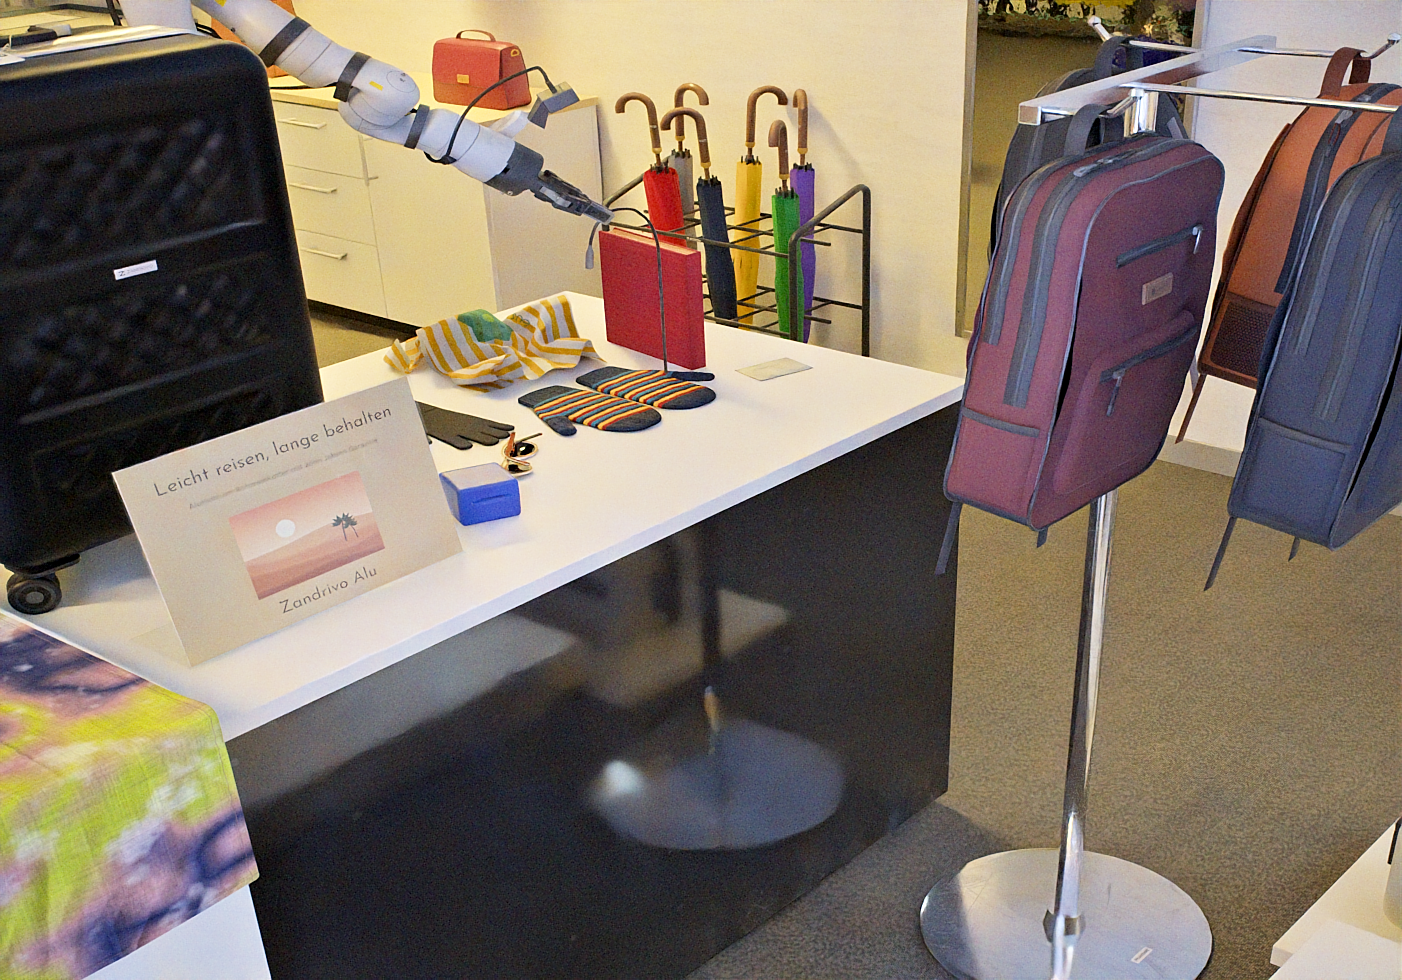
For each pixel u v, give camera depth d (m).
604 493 2.153
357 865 1.895
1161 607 3.510
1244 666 3.287
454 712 1.926
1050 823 2.839
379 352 2.661
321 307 5.427
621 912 2.301
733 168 4.631
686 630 2.193
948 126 4.161
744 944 2.579
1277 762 2.986
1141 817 2.848
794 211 4.163
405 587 1.931
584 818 2.170
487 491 2.059
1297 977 2.246
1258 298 2.062
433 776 1.937
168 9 2.057
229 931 1.673
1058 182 1.694
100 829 1.501
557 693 2.047
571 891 2.203
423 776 1.925
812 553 2.344
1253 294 2.065
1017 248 1.724
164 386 1.871
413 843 1.950
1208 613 3.482
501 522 2.082
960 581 3.638
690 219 4.540
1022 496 1.852
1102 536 2.213
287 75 5.209
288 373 1.987
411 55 5.207
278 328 1.957
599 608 2.051
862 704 2.581
